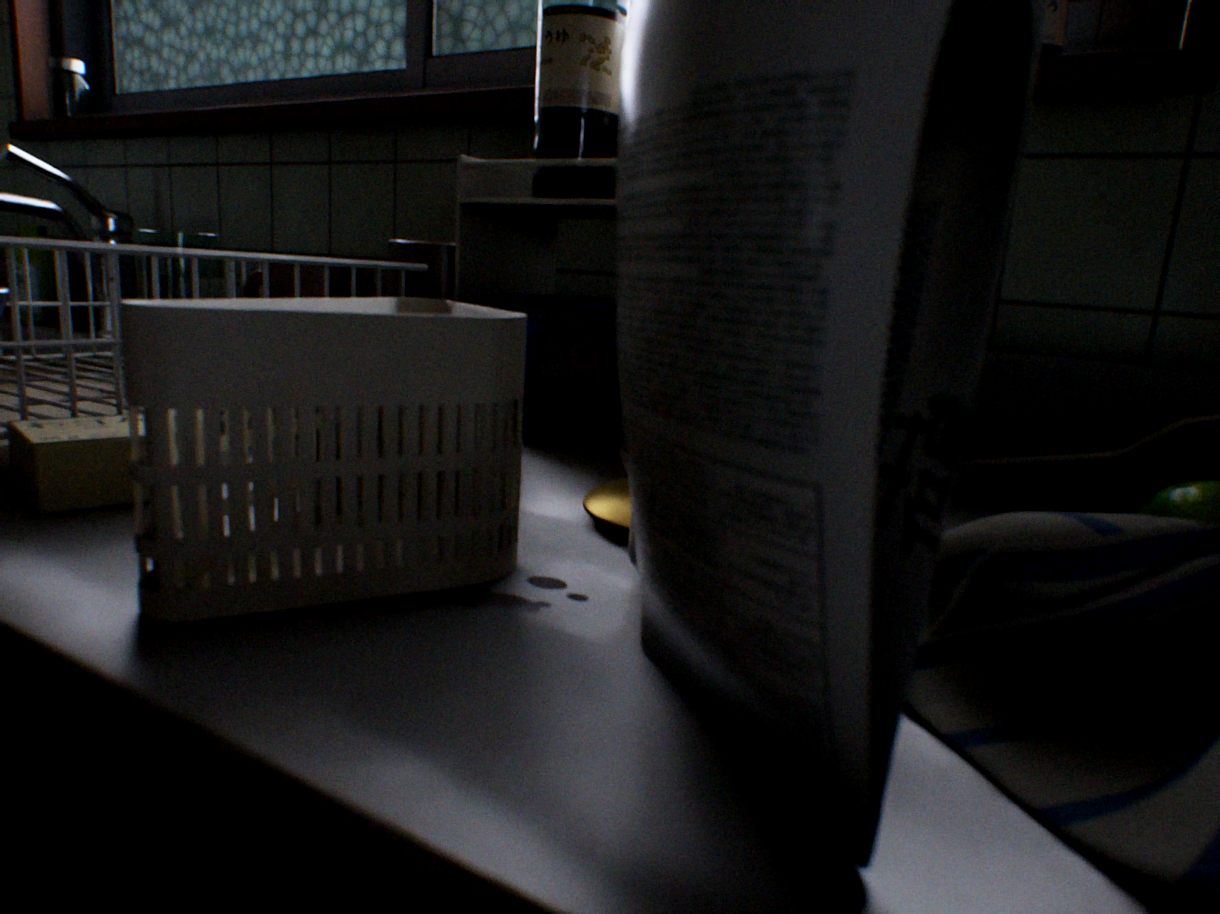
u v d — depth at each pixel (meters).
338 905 0.189
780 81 0.146
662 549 0.215
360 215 0.909
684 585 0.207
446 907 0.170
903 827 0.191
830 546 0.160
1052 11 0.547
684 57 0.164
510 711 0.230
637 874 0.170
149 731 0.219
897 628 0.182
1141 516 0.279
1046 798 0.202
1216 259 0.536
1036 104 0.574
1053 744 0.227
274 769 0.197
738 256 0.158
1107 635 0.239
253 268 1.012
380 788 0.191
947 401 0.184
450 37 0.903
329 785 0.191
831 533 0.159
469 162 0.613
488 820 0.183
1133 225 0.556
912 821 0.193
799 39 0.143
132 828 0.253
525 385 0.581
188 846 0.238
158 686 0.228
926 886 0.172
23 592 0.282
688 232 0.169
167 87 1.212
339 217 0.925
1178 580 0.227
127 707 0.223
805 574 0.165
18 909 0.309
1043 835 0.191
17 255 1.126
